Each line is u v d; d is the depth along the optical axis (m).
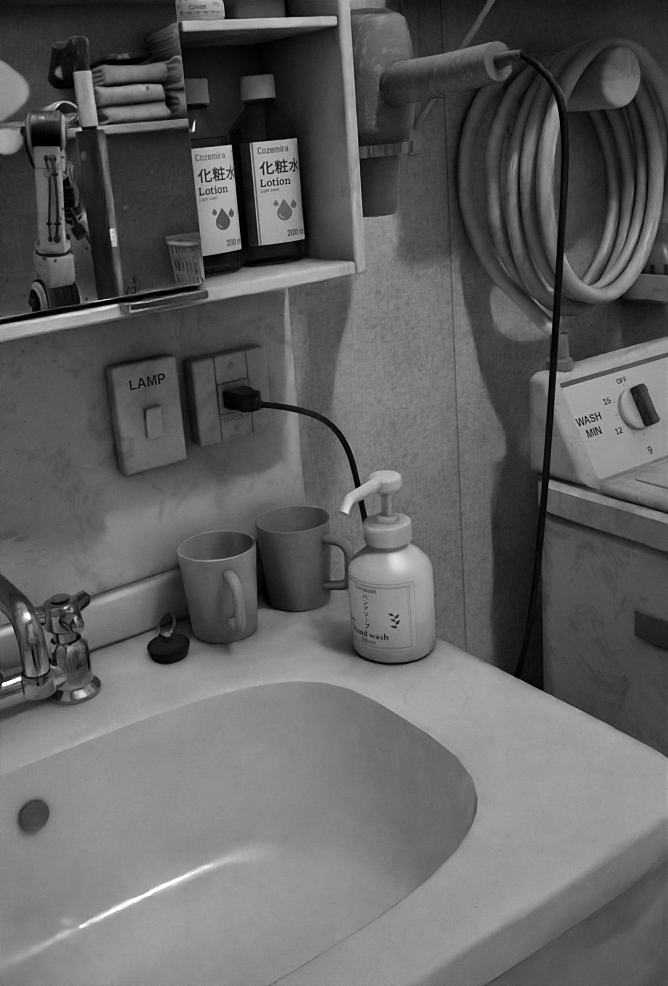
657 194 1.191
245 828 0.906
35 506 0.925
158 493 0.991
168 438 0.965
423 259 1.128
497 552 1.278
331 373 1.090
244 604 0.961
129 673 0.930
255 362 0.999
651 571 1.047
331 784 0.897
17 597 0.717
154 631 1.005
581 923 0.670
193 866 0.884
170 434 0.965
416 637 0.894
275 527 1.052
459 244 1.152
